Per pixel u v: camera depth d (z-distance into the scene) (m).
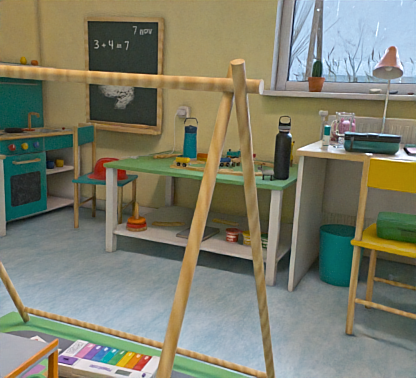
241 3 2.742
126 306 1.950
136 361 1.508
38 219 3.080
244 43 2.772
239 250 2.316
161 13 2.943
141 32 2.988
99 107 3.204
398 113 2.520
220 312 1.935
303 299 2.097
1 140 2.731
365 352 1.713
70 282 2.157
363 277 2.388
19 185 2.868
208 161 0.878
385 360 1.674
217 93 2.888
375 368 1.623
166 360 0.807
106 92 3.162
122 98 3.122
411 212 2.416
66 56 3.267
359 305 2.076
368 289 2.005
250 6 2.724
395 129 2.430
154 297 2.040
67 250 2.551
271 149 2.814
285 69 2.805
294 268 2.149
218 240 2.450
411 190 1.618
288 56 2.791
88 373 1.451
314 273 2.399
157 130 3.053
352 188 2.505
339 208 2.548
